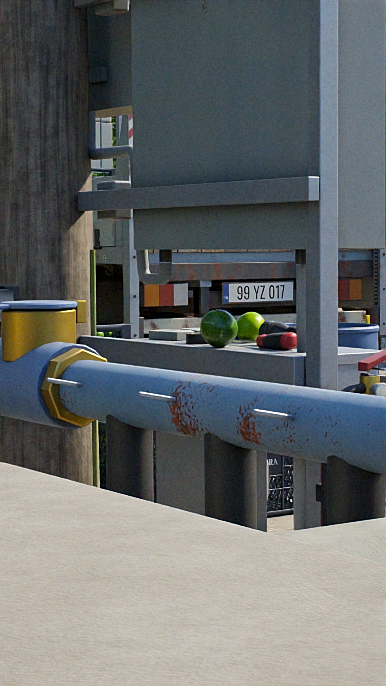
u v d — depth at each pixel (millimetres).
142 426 1782
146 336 9483
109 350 2959
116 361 2938
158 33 2801
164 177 2806
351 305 9620
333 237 2437
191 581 475
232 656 388
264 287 8810
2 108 3005
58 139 3003
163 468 2852
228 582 473
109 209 2936
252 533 553
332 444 1453
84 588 466
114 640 404
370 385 2347
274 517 4858
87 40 3074
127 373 1802
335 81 2422
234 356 2598
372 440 1400
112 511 600
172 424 1703
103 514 594
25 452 3037
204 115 2685
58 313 1993
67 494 642
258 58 2541
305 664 380
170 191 2747
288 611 435
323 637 406
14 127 2993
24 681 367
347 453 1438
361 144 2499
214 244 2676
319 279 2428
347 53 2472
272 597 453
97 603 446
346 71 2472
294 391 1536
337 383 2459
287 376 2472
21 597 455
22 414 2002
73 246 3036
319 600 448
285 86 2481
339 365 2514
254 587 466
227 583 472
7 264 3026
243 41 2575
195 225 2725
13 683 365
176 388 1696
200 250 8533
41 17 2976
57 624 422
